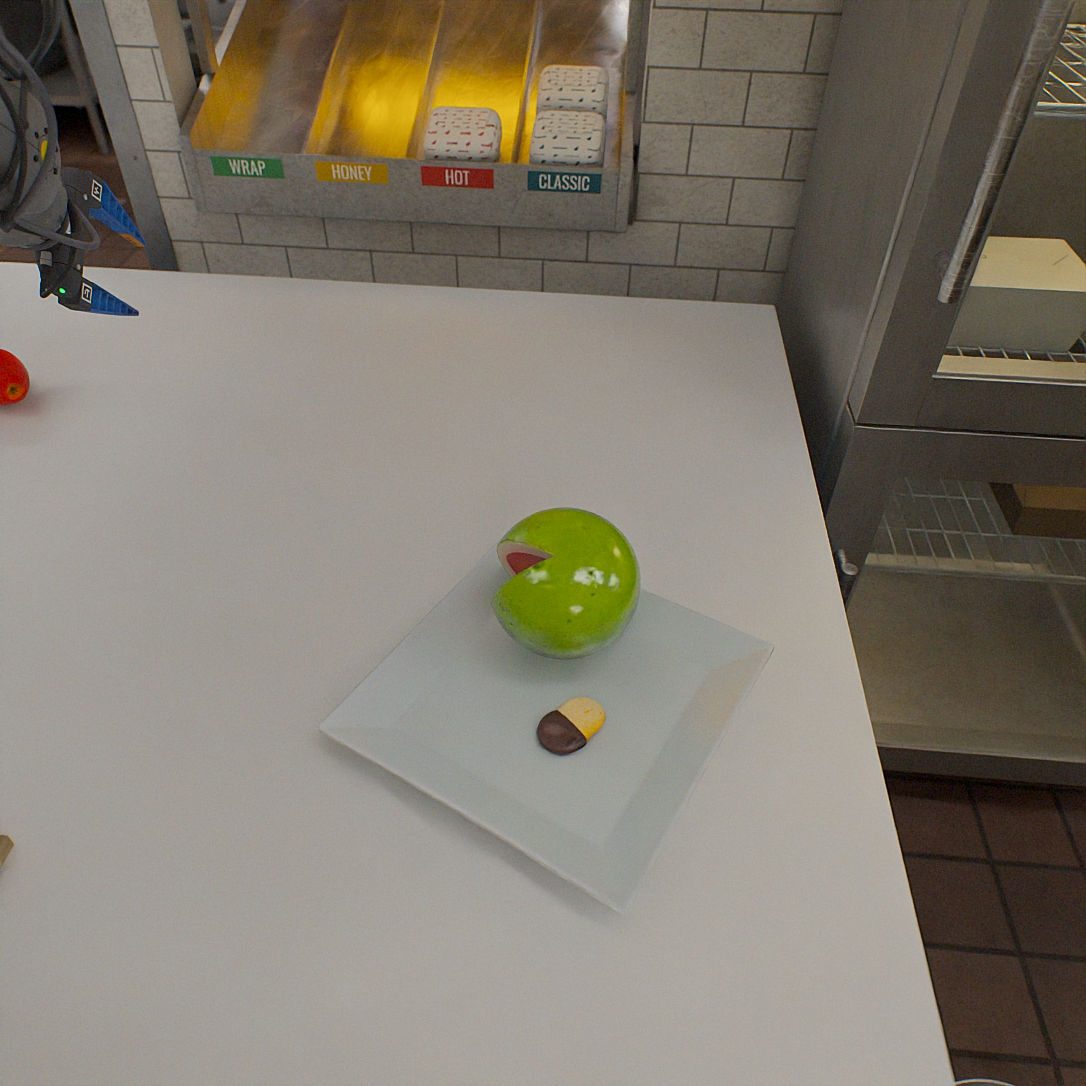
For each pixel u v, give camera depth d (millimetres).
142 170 1486
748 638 831
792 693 819
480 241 1523
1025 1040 1338
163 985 620
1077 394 1003
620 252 1514
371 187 1439
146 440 1096
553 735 756
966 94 804
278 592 906
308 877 680
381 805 727
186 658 839
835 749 774
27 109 729
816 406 1230
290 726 784
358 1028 601
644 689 810
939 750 1483
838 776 754
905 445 1070
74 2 1319
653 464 1075
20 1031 597
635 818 706
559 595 746
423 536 972
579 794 729
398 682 798
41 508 998
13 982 620
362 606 893
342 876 681
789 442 1113
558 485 1042
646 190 1439
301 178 1439
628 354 1267
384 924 654
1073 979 1405
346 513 999
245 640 857
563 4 1690
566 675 821
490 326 1321
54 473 1045
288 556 946
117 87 1398
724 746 775
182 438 1101
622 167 1383
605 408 1164
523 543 774
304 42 1643
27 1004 610
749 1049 595
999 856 1559
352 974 628
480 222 1464
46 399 1160
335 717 758
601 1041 598
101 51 1363
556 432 1122
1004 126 767
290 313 1342
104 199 1001
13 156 713
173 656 841
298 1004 612
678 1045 597
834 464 1131
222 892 671
